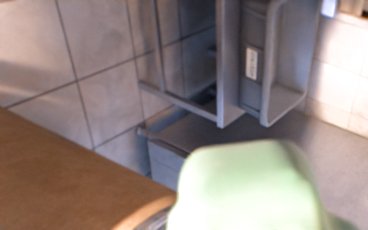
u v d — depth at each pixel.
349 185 1.891
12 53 1.416
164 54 2.009
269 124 1.850
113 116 1.888
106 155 1.946
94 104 1.773
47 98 1.582
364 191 1.875
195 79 2.287
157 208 0.944
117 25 1.719
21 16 1.396
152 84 1.928
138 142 2.094
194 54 2.198
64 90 1.629
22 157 0.990
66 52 1.576
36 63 1.496
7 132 1.058
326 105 2.241
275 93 2.024
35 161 0.988
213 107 2.197
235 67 1.727
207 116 1.846
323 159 2.007
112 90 1.825
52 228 0.875
